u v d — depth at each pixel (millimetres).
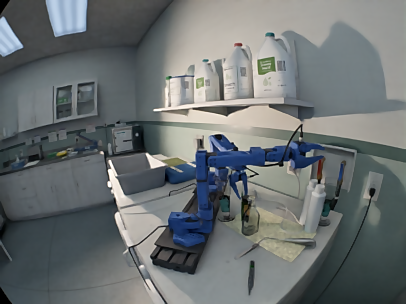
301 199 774
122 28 1861
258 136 936
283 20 644
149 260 410
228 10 894
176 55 1506
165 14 1625
